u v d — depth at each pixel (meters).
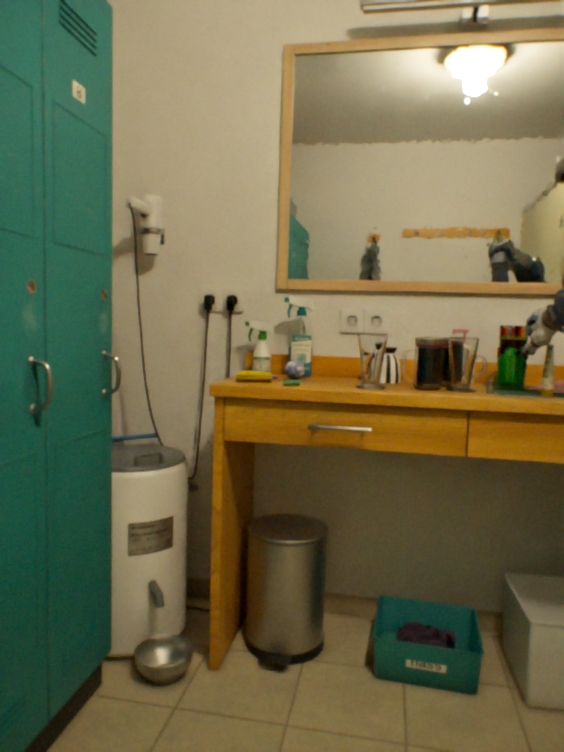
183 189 2.004
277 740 1.408
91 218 1.375
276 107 1.922
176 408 2.079
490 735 1.448
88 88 1.335
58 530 1.298
